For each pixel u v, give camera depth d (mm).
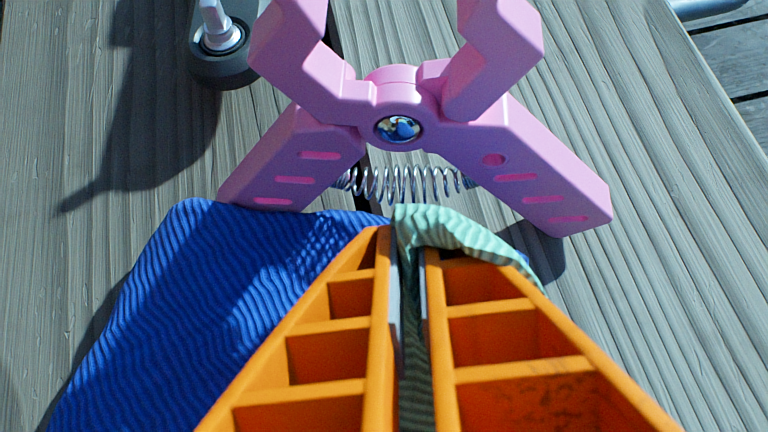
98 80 241
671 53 225
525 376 76
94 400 170
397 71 147
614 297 183
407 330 126
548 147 163
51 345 190
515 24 123
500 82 136
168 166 219
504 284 98
